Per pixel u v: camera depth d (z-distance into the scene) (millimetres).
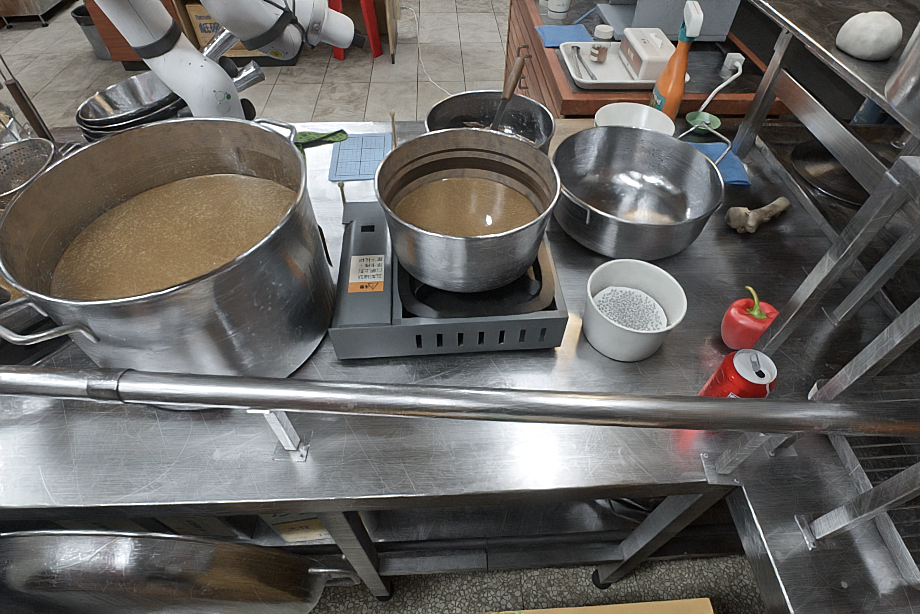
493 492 610
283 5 755
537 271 747
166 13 765
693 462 636
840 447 633
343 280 721
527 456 640
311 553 1027
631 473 626
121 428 656
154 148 732
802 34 746
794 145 1140
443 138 742
